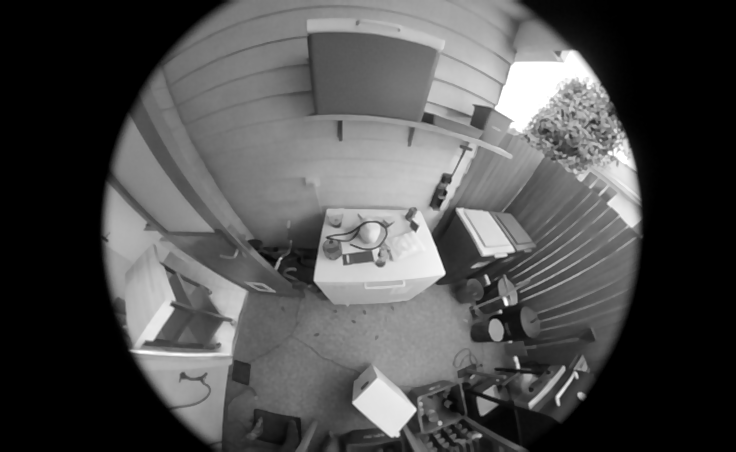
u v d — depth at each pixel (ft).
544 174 2.760
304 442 1.120
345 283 2.523
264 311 3.855
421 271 2.704
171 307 1.331
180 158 0.660
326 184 3.516
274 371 2.674
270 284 3.346
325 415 2.099
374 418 1.534
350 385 2.805
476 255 3.091
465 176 3.476
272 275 2.717
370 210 3.773
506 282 3.870
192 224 1.326
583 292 1.480
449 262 4.317
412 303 4.732
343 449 1.442
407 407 1.696
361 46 0.856
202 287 3.159
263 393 2.130
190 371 1.136
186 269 3.887
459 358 3.347
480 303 4.468
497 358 3.137
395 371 3.167
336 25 0.649
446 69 1.564
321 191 3.640
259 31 0.788
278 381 2.504
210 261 2.242
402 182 3.667
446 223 5.111
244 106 1.706
